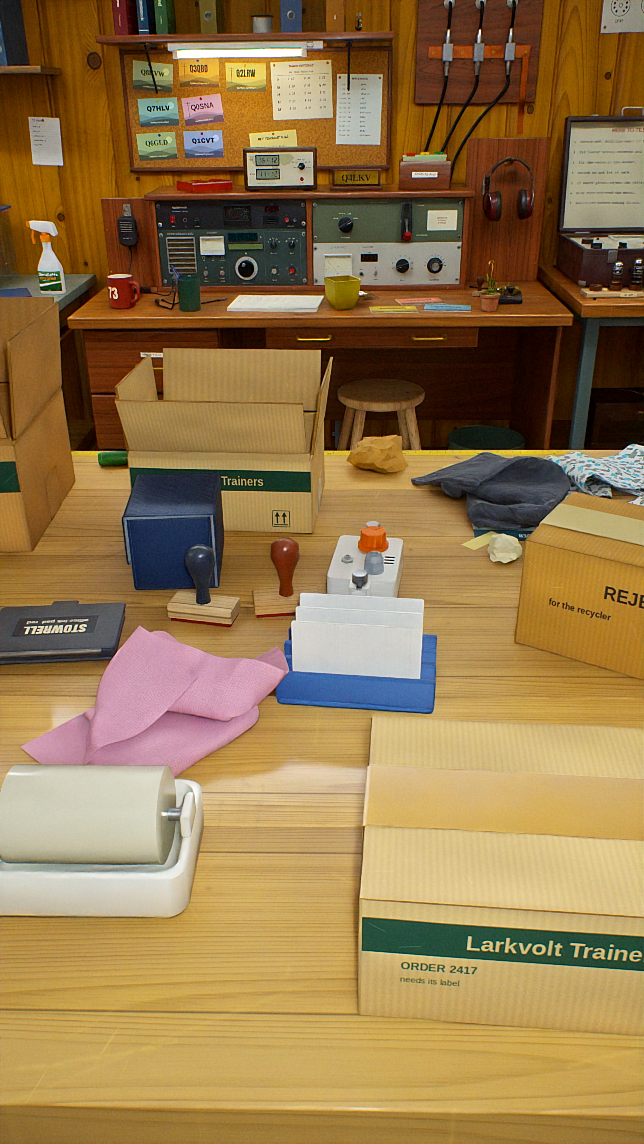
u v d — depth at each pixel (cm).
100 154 312.7
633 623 72.2
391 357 335.8
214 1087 43.9
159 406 91.1
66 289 304.2
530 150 294.0
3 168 315.5
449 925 43.5
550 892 43.5
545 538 74.6
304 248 295.8
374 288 300.6
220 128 307.0
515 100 300.6
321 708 71.0
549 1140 43.6
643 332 336.5
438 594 87.0
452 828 47.2
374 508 105.3
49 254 291.1
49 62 300.5
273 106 303.5
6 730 69.0
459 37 292.7
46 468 101.3
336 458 120.0
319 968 49.8
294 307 273.7
